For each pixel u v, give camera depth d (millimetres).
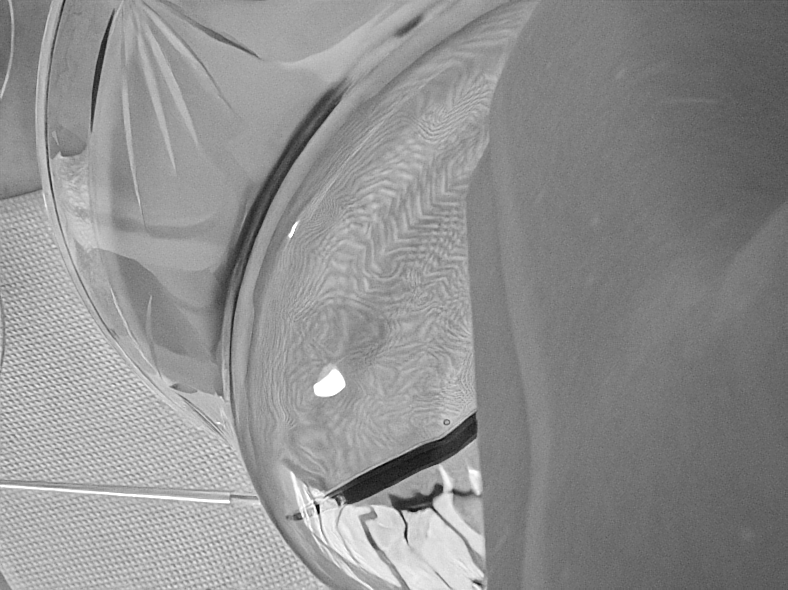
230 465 389
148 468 395
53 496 402
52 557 402
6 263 404
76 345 400
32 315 402
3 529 406
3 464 406
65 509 401
